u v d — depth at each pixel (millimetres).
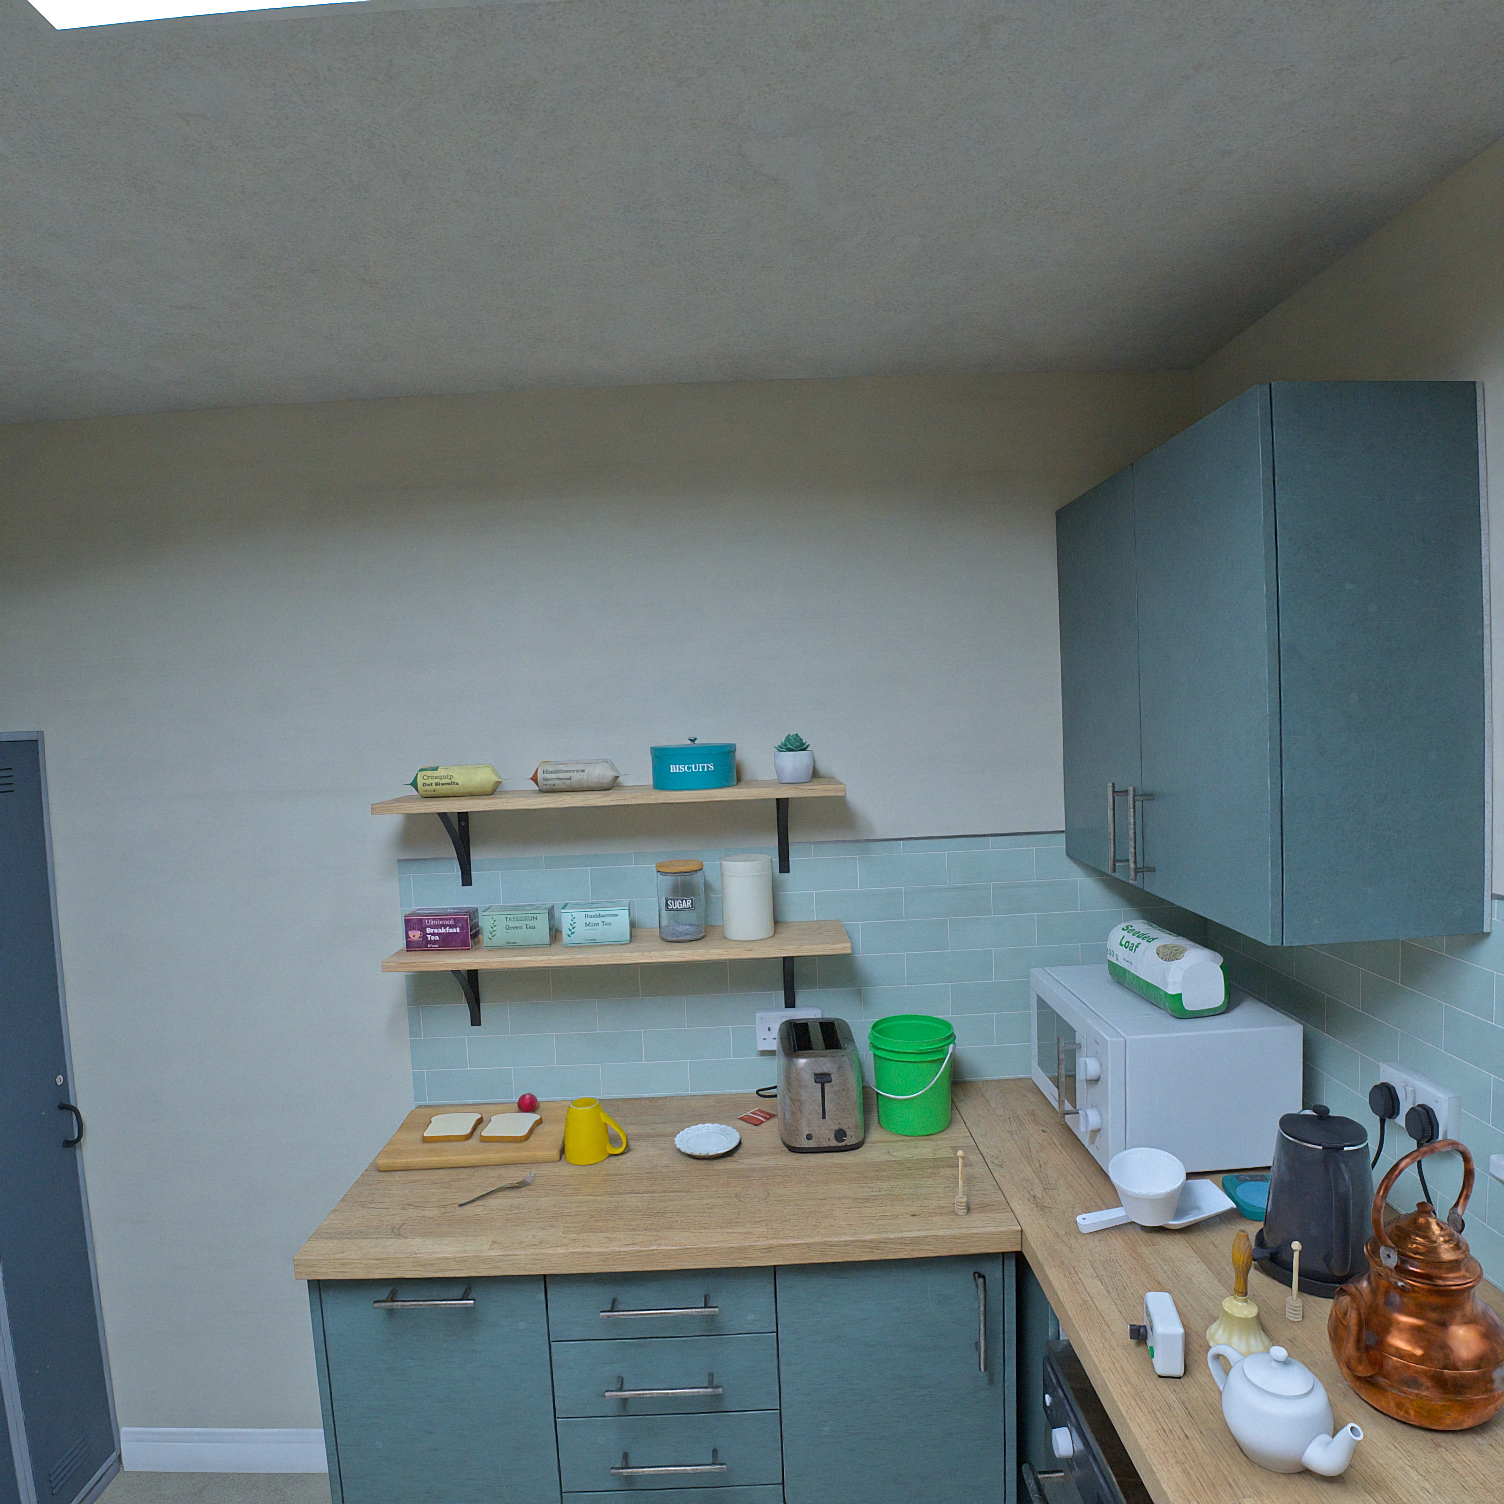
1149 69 1047
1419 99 1096
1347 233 1444
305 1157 2126
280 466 2054
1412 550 1251
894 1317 1562
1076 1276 1377
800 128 1149
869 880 2113
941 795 2107
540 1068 2123
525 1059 2122
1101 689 1855
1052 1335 1516
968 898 2118
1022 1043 2136
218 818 2088
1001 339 1871
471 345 1788
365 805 2091
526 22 940
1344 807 1266
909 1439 1573
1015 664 2096
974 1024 2132
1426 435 1244
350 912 2102
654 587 2078
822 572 2081
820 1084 1809
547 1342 1556
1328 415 1241
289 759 2084
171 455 2049
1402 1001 1471
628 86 1053
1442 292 1307
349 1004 2111
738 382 2059
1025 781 2108
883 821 2108
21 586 2058
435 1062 2119
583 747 2092
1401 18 954
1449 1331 1016
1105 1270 1387
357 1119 2124
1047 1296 1388
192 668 2072
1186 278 1606
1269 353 1766
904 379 2064
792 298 1648
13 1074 1913
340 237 1353
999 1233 1516
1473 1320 1024
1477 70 1037
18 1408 1839
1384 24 964
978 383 2066
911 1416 1571
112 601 2062
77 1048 2108
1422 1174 1369
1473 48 998
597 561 2073
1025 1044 2135
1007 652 2095
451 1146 1855
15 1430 1823
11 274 1377
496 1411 1561
